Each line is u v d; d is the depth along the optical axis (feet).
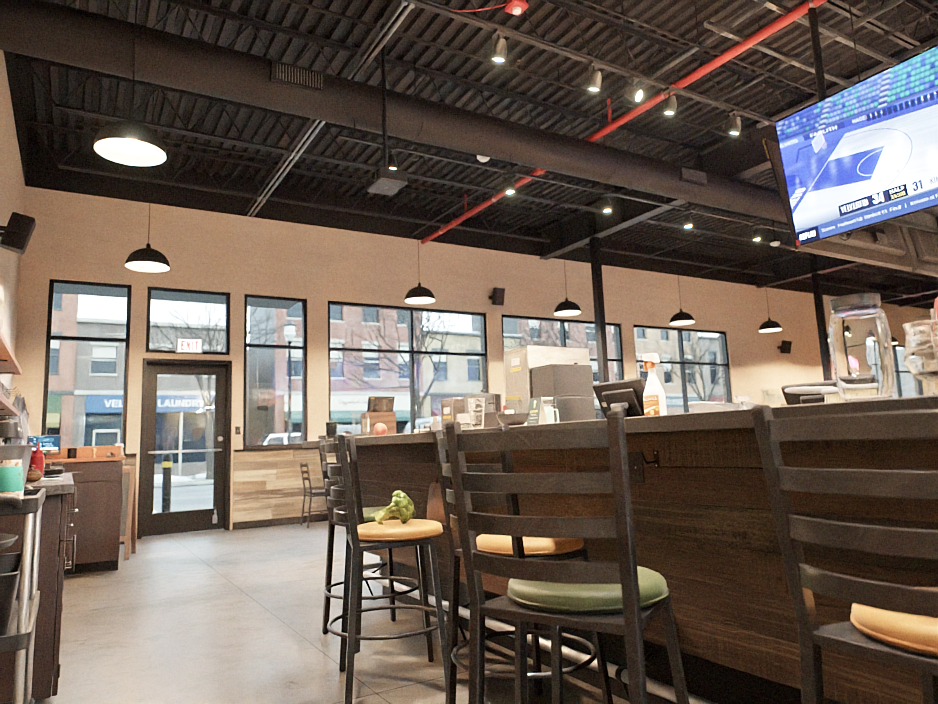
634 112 22.183
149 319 28.334
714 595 6.882
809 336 52.574
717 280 47.800
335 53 21.647
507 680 9.336
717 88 22.645
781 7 17.155
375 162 30.142
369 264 33.882
